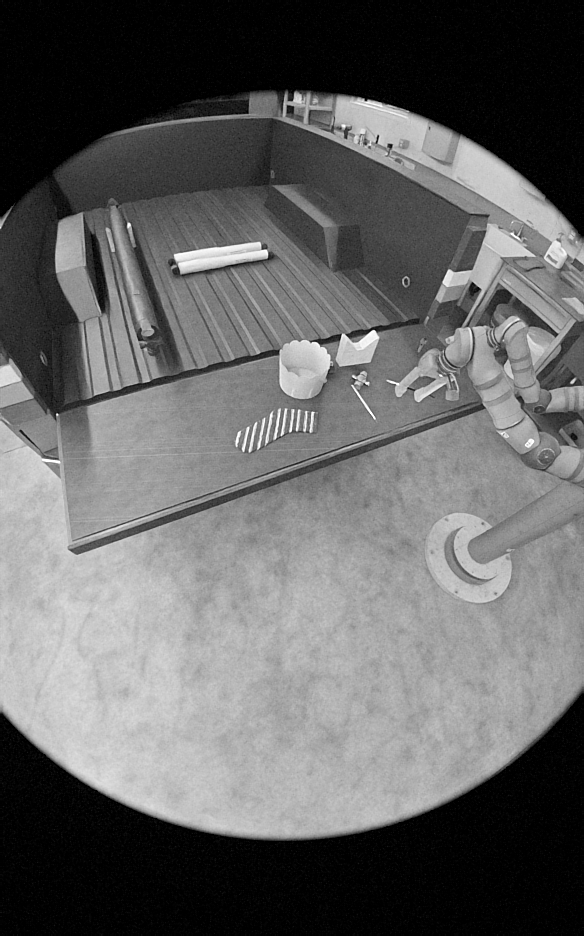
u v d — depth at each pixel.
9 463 1.964
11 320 0.913
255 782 1.252
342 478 2.081
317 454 1.083
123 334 1.331
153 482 0.989
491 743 1.351
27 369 0.963
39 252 1.379
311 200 1.839
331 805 1.211
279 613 1.645
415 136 2.791
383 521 1.947
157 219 1.967
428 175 2.922
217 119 1.876
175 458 1.038
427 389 0.954
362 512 1.968
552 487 2.161
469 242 1.167
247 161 2.202
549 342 2.309
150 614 1.594
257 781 1.255
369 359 1.321
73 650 1.468
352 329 1.443
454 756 1.326
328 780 1.271
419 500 2.037
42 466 1.972
